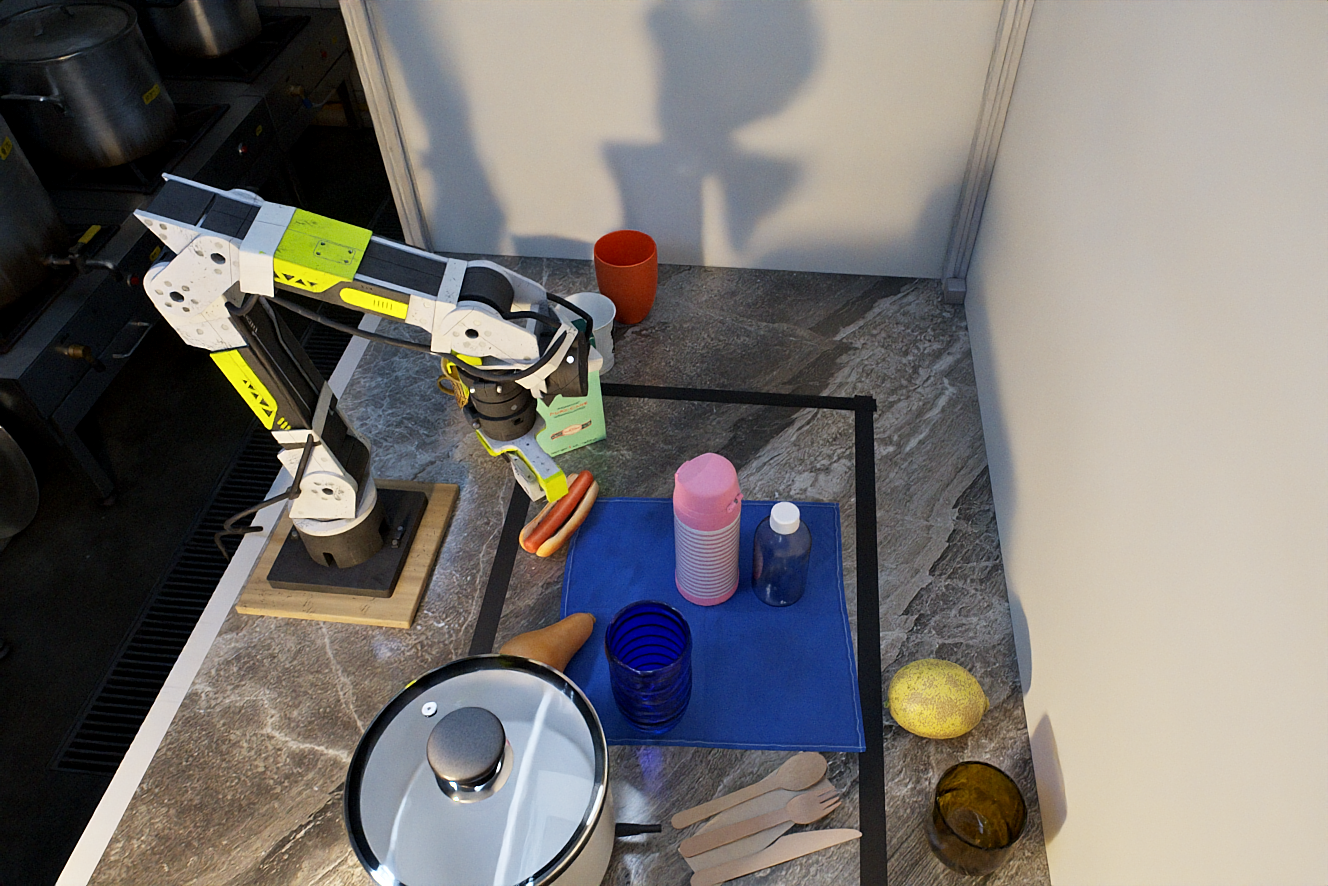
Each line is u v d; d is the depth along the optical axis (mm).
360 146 3472
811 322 1370
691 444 1206
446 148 1367
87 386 2154
